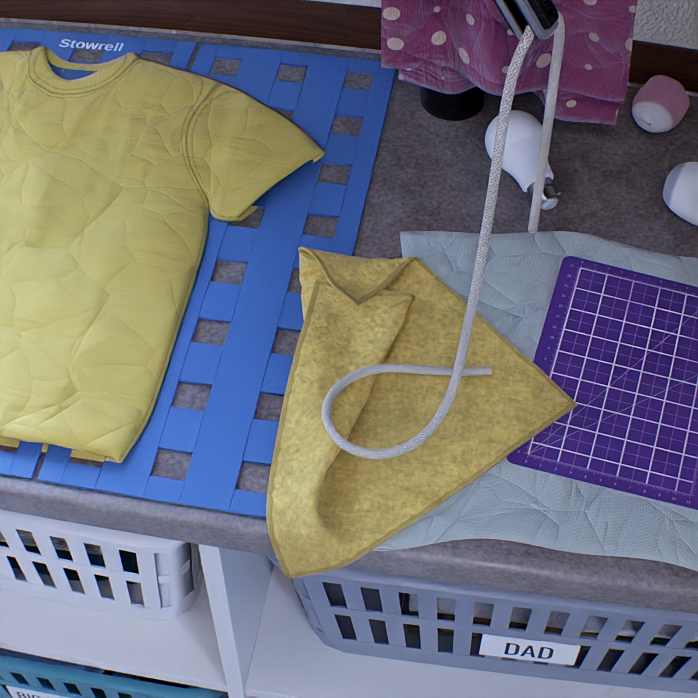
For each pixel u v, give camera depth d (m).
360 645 1.420
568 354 1.178
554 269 1.242
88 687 1.640
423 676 1.436
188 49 1.433
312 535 1.063
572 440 1.123
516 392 1.151
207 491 1.094
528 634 1.316
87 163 1.311
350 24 1.419
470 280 1.233
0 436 1.114
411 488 1.095
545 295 1.223
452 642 1.457
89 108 1.363
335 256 1.221
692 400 1.147
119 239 1.249
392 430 1.130
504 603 1.220
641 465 1.107
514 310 1.212
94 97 1.373
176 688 1.570
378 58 1.427
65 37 1.451
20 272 1.226
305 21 1.426
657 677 1.378
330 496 1.092
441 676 1.436
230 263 1.248
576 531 1.072
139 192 1.288
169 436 1.127
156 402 1.148
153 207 1.275
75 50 1.442
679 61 1.375
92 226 1.262
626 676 1.387
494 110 1.376
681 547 1.061
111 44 1.441
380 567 1.083
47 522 1.256
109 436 1.116
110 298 1.206
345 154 1.331
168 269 1.230
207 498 1.090
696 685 1.386
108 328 1.185
